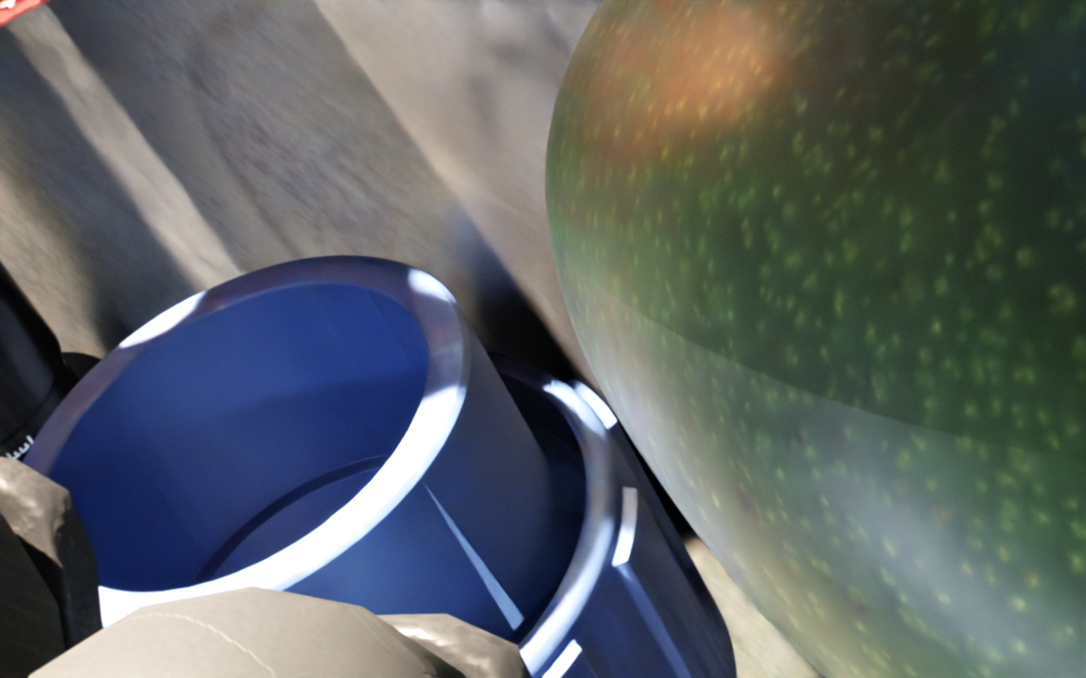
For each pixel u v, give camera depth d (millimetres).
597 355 181
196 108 367
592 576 314
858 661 159
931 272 142
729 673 343
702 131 159
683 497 171
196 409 346
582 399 339
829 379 148
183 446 347
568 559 323
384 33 310
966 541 144
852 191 146
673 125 163
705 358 158
